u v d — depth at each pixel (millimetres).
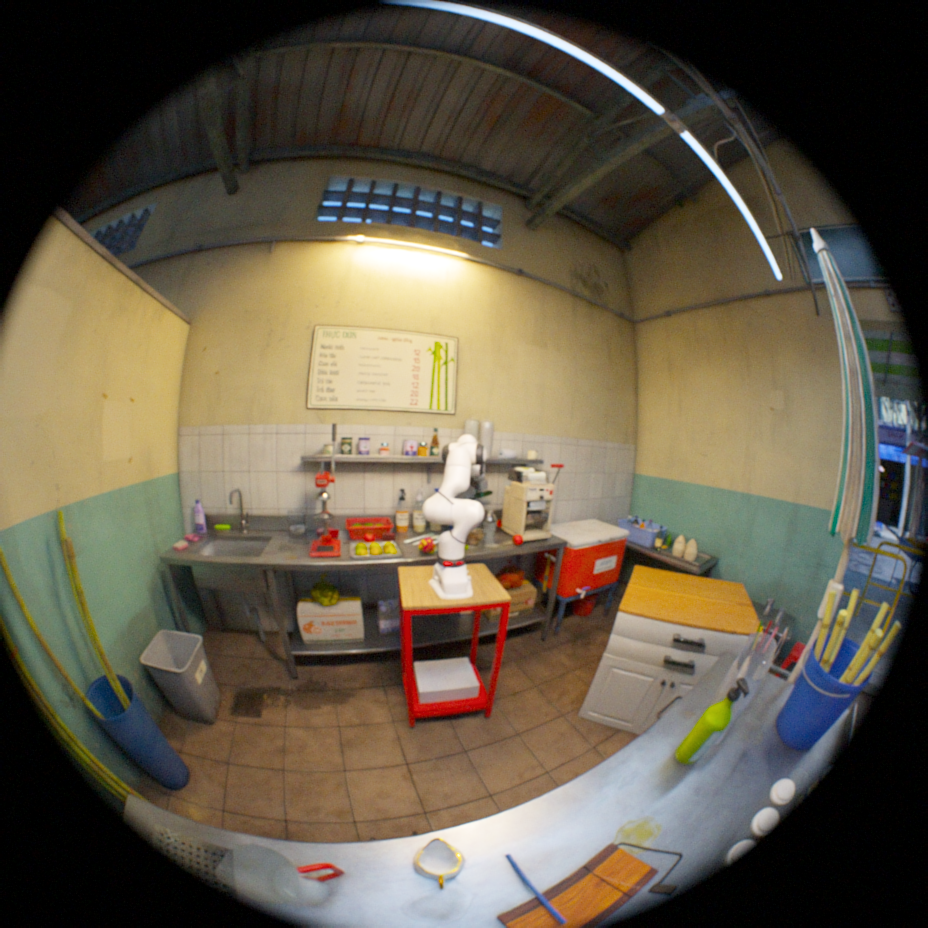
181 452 1462
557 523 2563
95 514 618
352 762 889
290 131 962
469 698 1288
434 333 1981
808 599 911
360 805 646
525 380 2275
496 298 2102
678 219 1682
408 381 1953
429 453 2083
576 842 192
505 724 1217
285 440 1737
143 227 906
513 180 1847
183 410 1434
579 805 286
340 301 1723
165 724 619
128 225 763
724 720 267
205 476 1553
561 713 1258
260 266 1461
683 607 1026
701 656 829
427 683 1291
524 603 2008
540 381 2325
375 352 1849
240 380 1570
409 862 174
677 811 171
